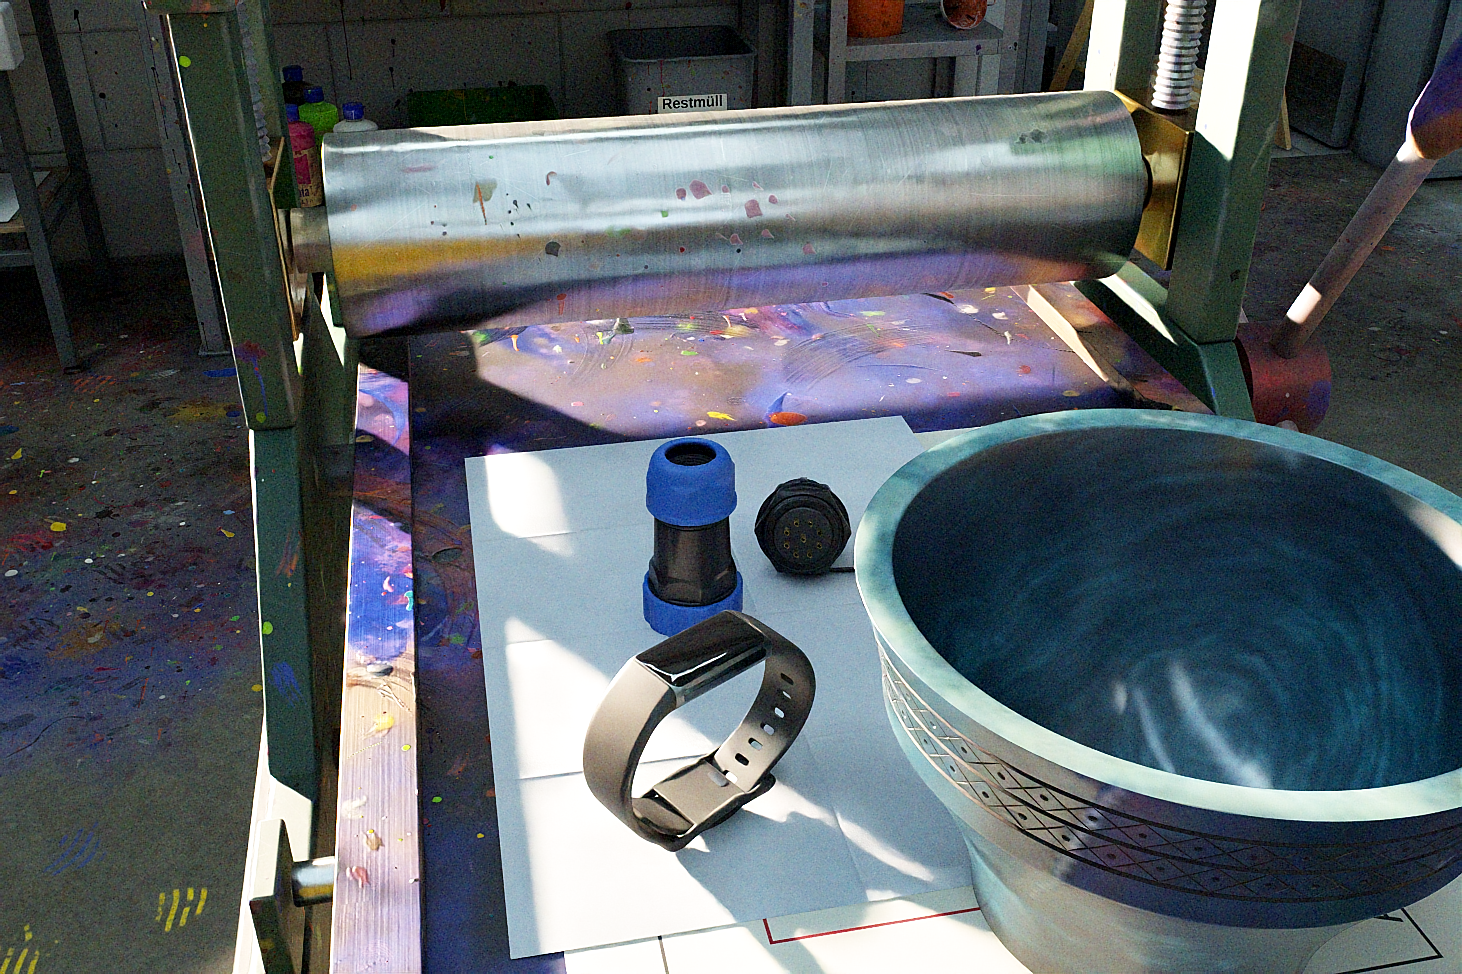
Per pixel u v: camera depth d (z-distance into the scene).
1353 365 2.732
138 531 2.204
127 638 1.961
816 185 0.679
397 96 3.133
